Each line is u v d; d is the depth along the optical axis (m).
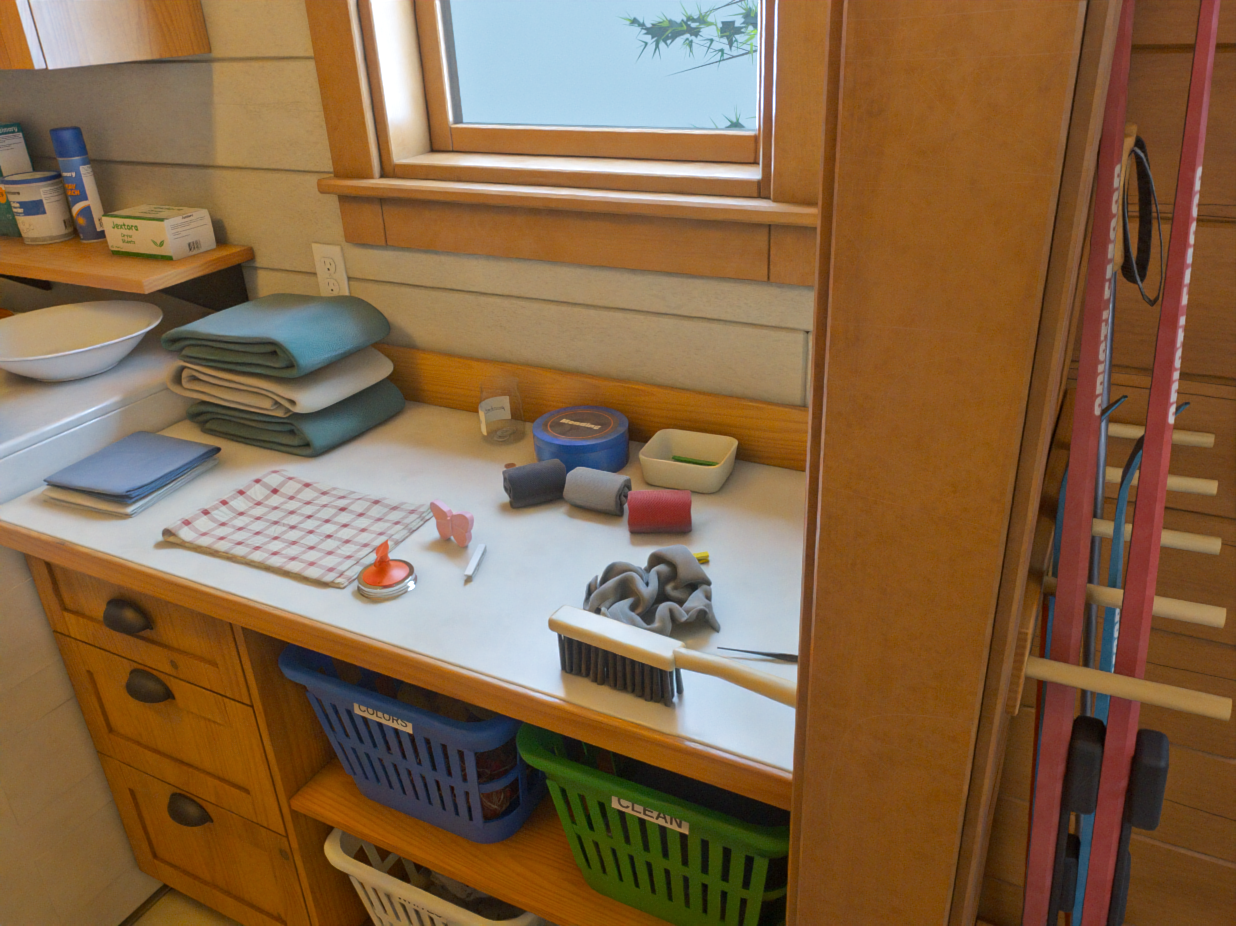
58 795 1.669
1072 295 0.610
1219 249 1.120
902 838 0.764
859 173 0.571
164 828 1.730
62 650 1.609
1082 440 0.765
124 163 1.923
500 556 1.291
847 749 0.753
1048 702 0.875
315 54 1.574
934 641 0.677
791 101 1.256
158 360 1.805
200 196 1.857
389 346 1.773
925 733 0.713
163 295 2.030
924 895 0.778
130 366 1.781
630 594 1.165
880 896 0.801
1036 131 0.519
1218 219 1.110
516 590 1.217
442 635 1.138
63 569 1.510
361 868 1.483
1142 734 0.884
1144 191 0.962
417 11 1.599
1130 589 0.801
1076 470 0.777
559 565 1.265
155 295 2.042
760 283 1.400
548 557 1.284
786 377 1.443
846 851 0.798
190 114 1.783
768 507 1.379
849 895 0.817
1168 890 1.499
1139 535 0.779
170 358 1.812
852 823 0.782
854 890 0.812
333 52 1.556
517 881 1.321
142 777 1.667
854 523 0.668
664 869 1.194
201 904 1.891
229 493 1.441
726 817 1.071
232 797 1.544
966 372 0.590
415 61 1.624
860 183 0.573
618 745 0.999
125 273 1.696
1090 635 1.114
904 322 0.595
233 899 1.701
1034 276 0.549
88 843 1.739
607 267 1.506
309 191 1.725
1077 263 0.598
